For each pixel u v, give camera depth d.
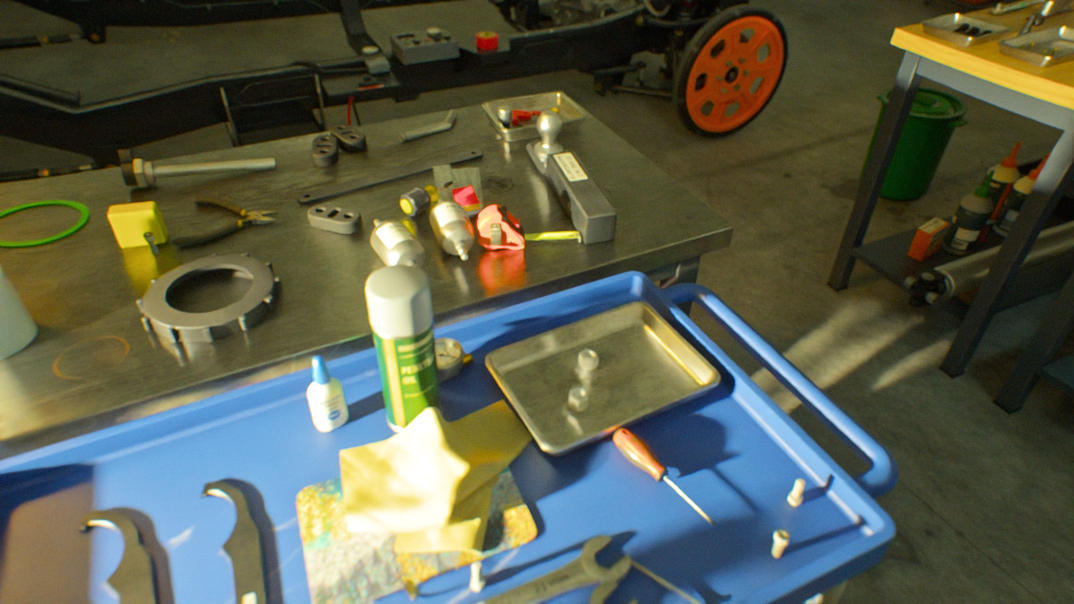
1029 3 2.056
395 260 0.996
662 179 1.270
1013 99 1.768
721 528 0.753
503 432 0.840
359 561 0.711
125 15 3.335
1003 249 1.878
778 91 3.758
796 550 0.736
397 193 1.211
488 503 0.760
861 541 0.713
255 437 0.834
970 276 1.976
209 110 2.582
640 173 1.285
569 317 1.013
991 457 1.897
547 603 0.685
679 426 0.859
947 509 1.767
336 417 0.834
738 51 3.093
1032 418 2.008
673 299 1.020
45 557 0.721
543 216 1.165
